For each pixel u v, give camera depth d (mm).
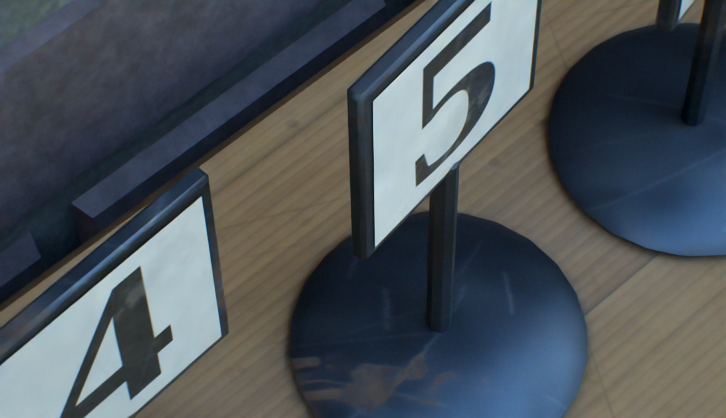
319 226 511
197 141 586
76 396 376
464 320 485
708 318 496
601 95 522
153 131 579
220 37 563
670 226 502
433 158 416
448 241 450
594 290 500
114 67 536
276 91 599
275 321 497
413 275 493
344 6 608
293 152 523
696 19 543
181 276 378
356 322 488
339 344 485
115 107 549
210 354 493
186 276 380
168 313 384
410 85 385
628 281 501
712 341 492
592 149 514
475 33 396
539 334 486
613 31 541
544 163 520
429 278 466
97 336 368
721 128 513
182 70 560
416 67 382
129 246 357
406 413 476
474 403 476
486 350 482
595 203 508
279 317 498
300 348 489
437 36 383
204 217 371
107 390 384
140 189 581
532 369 481
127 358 382
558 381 481
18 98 516
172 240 367
